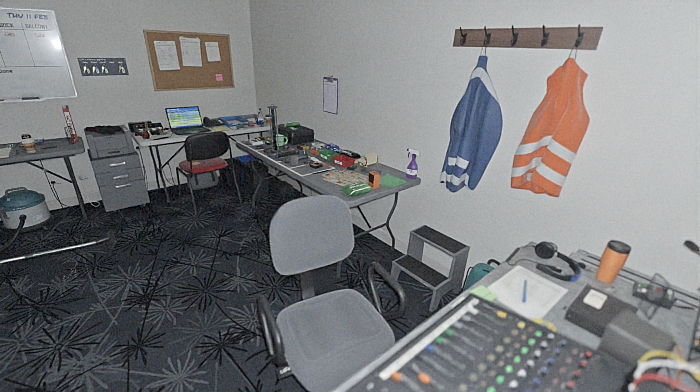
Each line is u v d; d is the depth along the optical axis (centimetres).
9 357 173.5
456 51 201.6
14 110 289.0
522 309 118.5
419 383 83.9
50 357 175.0
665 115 135.7
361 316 144.9
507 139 190.7
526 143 170.8
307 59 323.6
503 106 187.8
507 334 98.6
